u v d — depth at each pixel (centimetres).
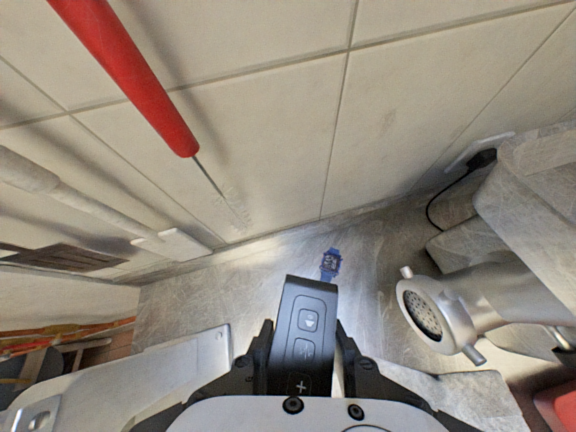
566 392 29.4
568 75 25.1
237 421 5.7
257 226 39.9
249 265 49.0
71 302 46.3
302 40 14.2
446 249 38.0
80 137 15.9
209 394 8.1
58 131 15.1
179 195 25.3
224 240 41.6
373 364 9.3
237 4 11.7
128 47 9.3
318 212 42.0
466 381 33.7
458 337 21.1
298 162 25.9
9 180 12.9
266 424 5.6
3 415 16.3
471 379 33.8
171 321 43.7
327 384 10.6
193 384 35.8
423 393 33.4
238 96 16.4
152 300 46.6
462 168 39.5
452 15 15.4
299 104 18.6
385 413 5.9
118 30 8.8
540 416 31.3
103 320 72.9
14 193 18.8
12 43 10.8
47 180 14.4
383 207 45.6
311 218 43.8
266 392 10.4
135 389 23.8
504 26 17.3
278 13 12.6
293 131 21.2
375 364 9.1
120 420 21.2
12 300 36.6
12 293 34.1
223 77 14.9
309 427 5.5
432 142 30.2
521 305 19.5
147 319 44.4
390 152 29.6
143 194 23.4
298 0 12.3
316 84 17.3
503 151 14.5
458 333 21.1
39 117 14.0
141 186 22.3
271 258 49.4
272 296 44.6
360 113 21.5
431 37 16.4
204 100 16.0
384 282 44.0
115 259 28.5
